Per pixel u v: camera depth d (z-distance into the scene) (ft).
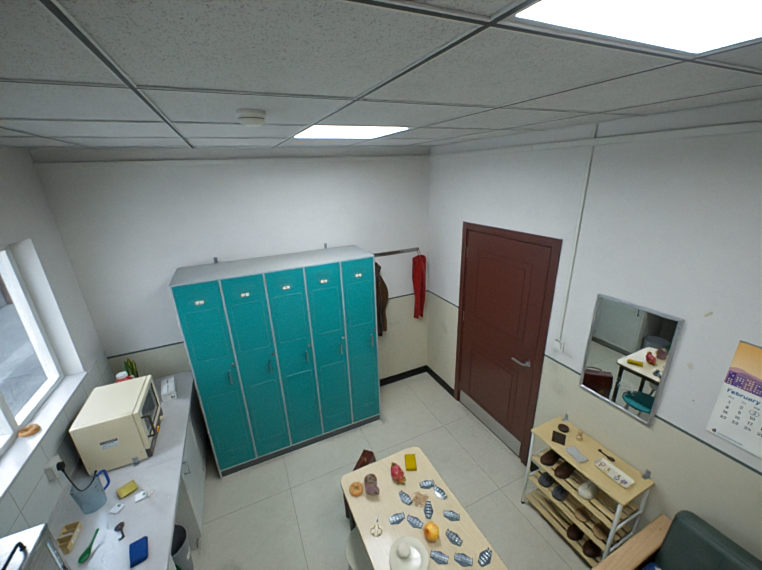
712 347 5.211
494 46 2.072
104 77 2.393
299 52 2.047
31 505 5.237
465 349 11.313
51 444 5.985
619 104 4.334
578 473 7.469
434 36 1.878
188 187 8.536
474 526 5.677
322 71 2.448
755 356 4.778
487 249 9.478
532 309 8.362
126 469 6.594
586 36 1.947
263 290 8.415
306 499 8.802
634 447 6.607
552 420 7.962
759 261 4.579
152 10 1.472
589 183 6.519
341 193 10.308
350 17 1.609
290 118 4.445
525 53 2.222
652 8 1.645
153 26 1.626
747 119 4.453
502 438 10.320
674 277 5.509
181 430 7.560
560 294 7.548
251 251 9.668
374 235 11.226
